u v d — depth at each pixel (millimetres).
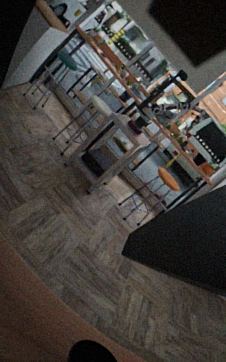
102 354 134
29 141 1576
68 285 1066
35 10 1334
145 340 1229
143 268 1881
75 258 1282
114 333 1074
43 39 1552
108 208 2098
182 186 5584
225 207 71
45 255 1062
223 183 2921
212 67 2881
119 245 1831
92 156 1993
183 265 61
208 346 1695
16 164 1272
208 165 2764
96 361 128
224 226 65
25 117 1688
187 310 1922
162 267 64
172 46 2760
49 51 1938
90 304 1105
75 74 4044
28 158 1450
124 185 2794
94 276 1318
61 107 2580
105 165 2117
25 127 1615
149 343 1232
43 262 1010
